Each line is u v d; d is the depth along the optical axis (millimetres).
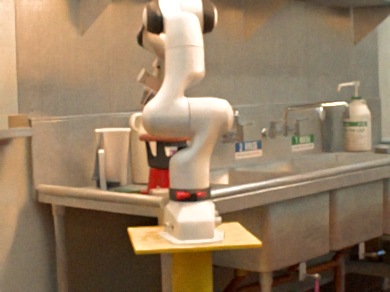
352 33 4525
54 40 2980
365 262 4320
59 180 2976
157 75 2875
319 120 4232
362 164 3290
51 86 2977
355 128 4205
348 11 4490
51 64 2974
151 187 2726
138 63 3302
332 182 3111
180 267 2258
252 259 2956
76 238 3087
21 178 2891
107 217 3203
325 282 4092
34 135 2783
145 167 3074
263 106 3872
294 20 4101
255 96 3875
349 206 3322
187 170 2234
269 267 2933
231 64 3737
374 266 4213
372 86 4703
